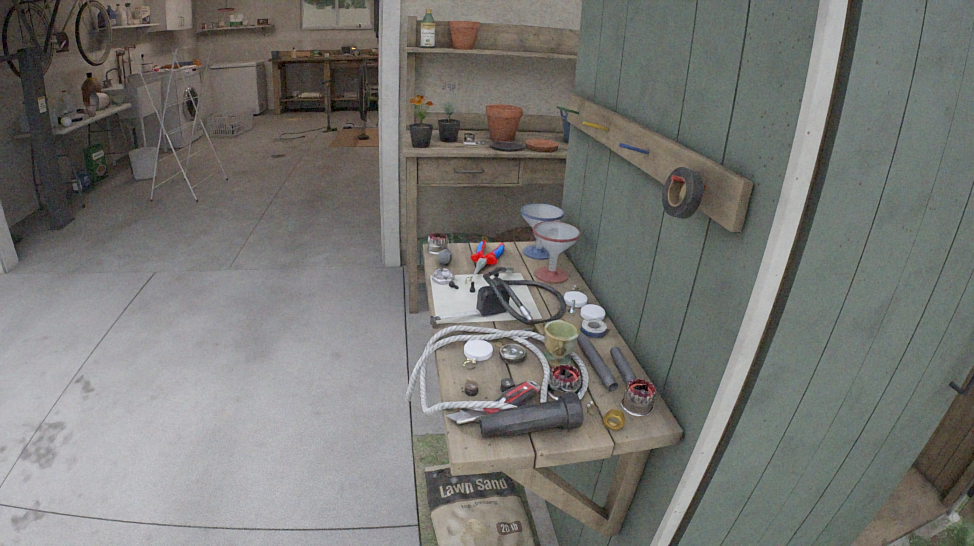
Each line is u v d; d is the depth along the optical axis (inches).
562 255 51.30
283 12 285.41
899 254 23.55
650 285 34.02
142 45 210.03
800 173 19.84
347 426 70.95
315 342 89.24
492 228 119.33
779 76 20.41
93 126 173.67
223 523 52.50
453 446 27.33
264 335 89.57
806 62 18.60
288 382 78.44
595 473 43.77
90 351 77.90
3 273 97.71
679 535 32.12
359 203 156.06
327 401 75.41
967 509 49.32
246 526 52.79
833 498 35.43
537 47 100.16
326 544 52.38
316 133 245.38
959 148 21.28
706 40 25.78
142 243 120.64
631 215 36.70
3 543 40.64
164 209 143.61
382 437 69.67
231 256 117.70
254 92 280.55
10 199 123.66
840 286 23.49
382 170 108.51
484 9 97.23
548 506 59.28
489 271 43.40
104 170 170.15
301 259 118.92
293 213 145.68
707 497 29.83
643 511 34.16
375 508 58.14
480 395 31.50
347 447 67.16
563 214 48.94
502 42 98.52
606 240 41.69
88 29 148.00
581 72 45.72
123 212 139.71
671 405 31.02
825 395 27.62
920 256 24.14
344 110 308.23
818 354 25.56
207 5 272.61
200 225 133.82
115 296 95.81
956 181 22.28
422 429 71.89
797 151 19.60
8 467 50.89
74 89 157.08
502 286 39.79
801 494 33.34
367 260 120.78
